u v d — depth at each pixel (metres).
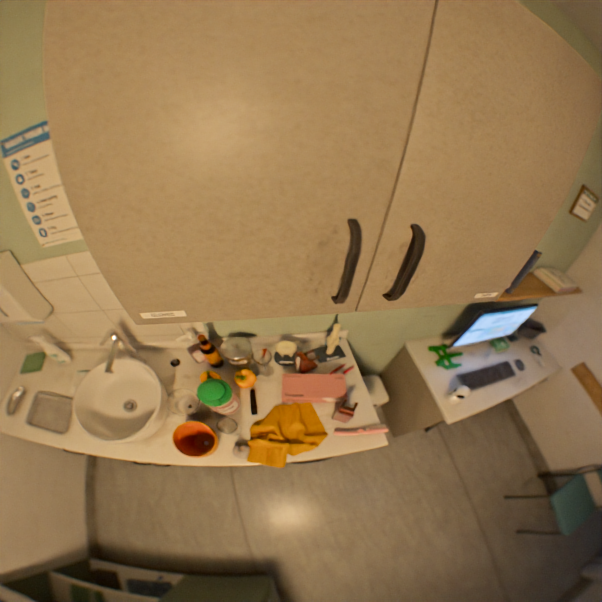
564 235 0.812
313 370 0.920
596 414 0.771
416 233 0.290
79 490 0.539
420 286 0.413
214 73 0.101
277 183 0.223
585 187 0.547
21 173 0.205
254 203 0.237
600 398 0.774
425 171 0.233
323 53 0.100
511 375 1.070
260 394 0.803
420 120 0.174
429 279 0.402
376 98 0.150
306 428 0.700
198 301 0.338
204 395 0.605
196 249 0.267
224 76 0.107
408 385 1.253
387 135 0.190
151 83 0.089
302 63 0.109
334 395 0.767
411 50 0.095
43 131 0.162
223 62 0.093
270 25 0.064
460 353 1.185
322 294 0.381
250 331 0.934
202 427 0.587
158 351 0.880
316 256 0.318
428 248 0.341
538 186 0.257
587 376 0.913
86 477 0.664
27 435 0.350
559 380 1.144
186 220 0.232
